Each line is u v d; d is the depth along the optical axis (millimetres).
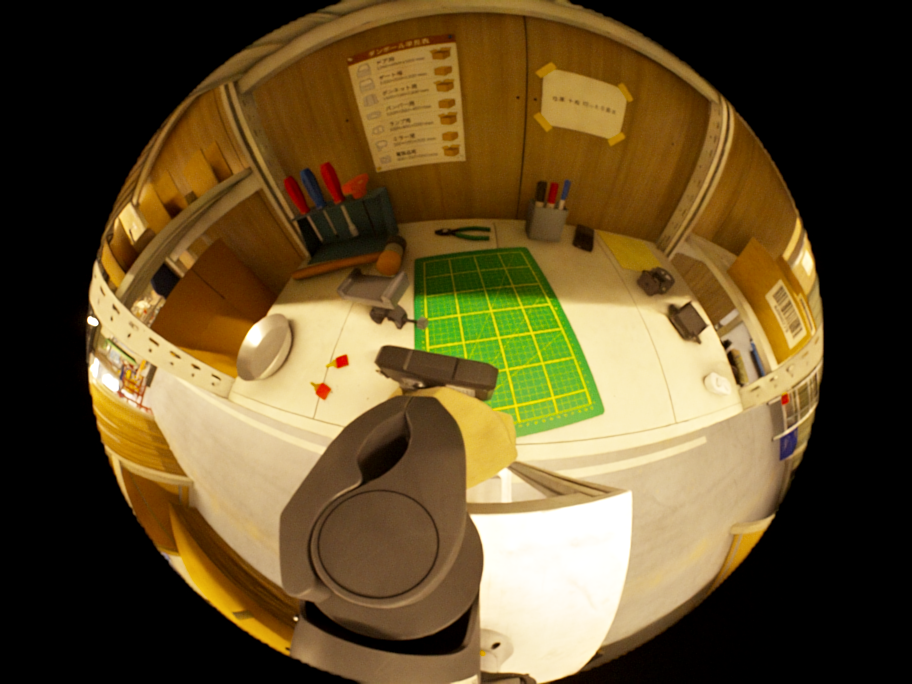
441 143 339
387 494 54
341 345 299
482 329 289
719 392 169
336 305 349
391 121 283
